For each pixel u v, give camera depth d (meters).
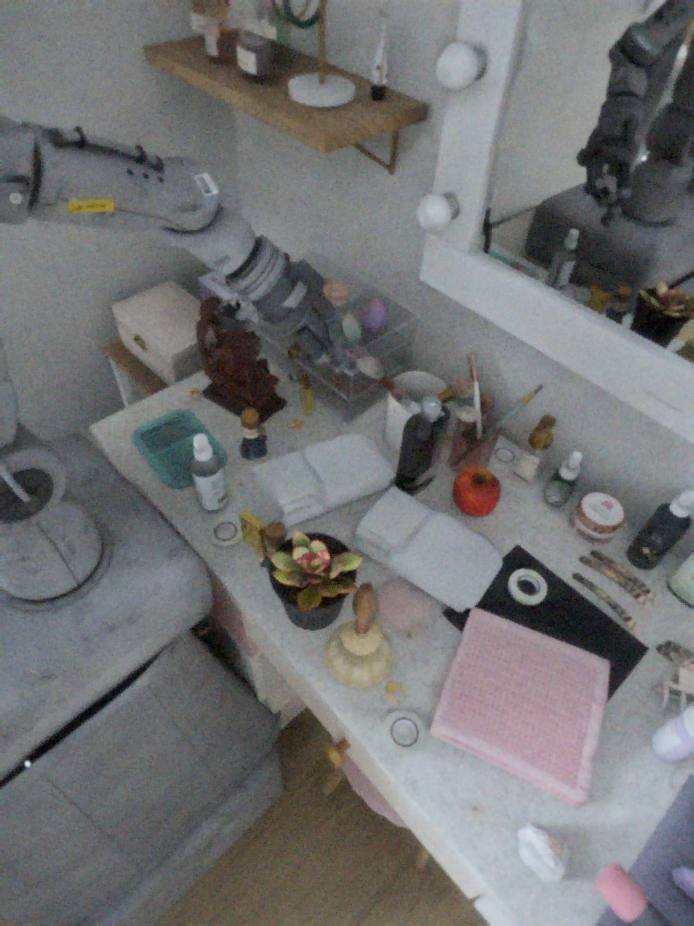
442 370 1.008
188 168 0.506
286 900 1.160
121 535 0.655
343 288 0.964
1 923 1.120
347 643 0.652
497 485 0.807
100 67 0.897
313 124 0.707
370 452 0.855
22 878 0.755
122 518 0.671
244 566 0.771
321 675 0.683
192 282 1.245
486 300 0.803
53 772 0.654
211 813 1.058
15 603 0.594
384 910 1.156
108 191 0.436
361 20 0.782
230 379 0.910
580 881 0.564
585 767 0.611
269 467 0.835
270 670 0.995
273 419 0.946
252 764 1.100
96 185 0.425
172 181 0.483
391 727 0.640
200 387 0.988
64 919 0.910
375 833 1.239
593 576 0.782
